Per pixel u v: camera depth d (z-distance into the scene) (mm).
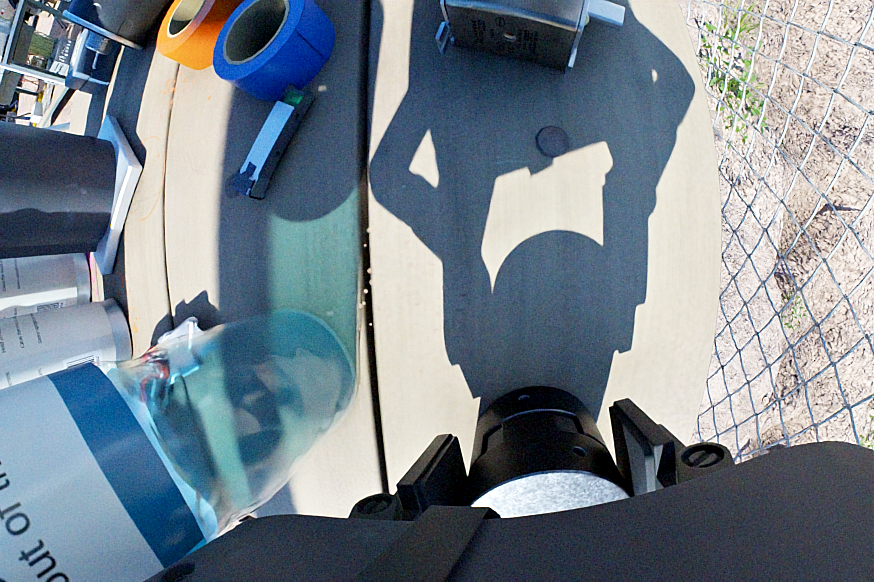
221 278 151
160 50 111
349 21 112
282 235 137
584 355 113
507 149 108
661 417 108
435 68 108
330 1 112
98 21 92
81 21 83
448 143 113
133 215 169
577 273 109
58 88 1272
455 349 125
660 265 100
